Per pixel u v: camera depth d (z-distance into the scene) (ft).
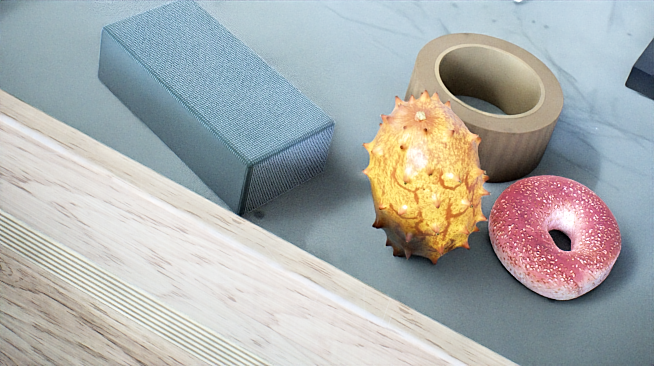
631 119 2.767
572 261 2.208
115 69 2.374
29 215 2.068
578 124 2.702
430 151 1.975
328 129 2.264
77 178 1.952
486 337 2.088
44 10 2.615
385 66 2.726
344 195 2.320
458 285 2.181
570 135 2.659
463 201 2.033
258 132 2.193
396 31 2.861
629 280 2.296
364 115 2.552
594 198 2.352
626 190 2.534
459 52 2.598
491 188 2.439
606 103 2.800
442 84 2.454
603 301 2.231
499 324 2.122
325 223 2.242
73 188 1.970
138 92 2.332
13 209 2.082
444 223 2.053
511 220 2.255
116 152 1.960
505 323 2.127
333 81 2.631
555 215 2.320
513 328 2.121
